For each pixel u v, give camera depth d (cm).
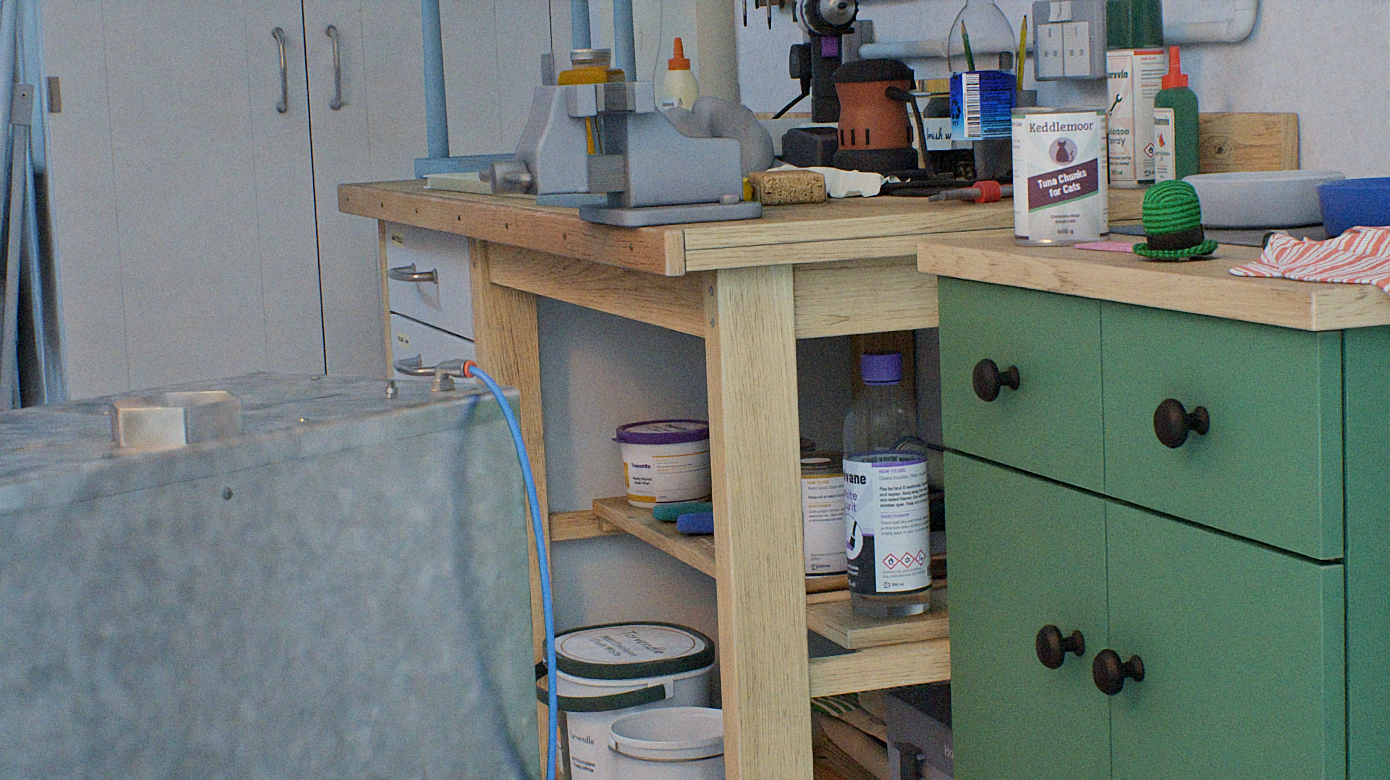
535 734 148.9
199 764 129.2
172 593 127.3
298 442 133.3
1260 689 166.2
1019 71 268.7
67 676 122.5
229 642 130.4
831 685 224.4
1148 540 179.3
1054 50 265.2
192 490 128.0
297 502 133.6
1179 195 178.7
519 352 300.9
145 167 424.8
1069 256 188.5
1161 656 178.9
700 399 314.5
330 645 135.9
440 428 141.4
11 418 142.3
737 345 216.5
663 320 234.9
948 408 210.7
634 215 216.6
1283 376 160.2
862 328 221.7
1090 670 189.7
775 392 218.1
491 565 145.3
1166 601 177.5
